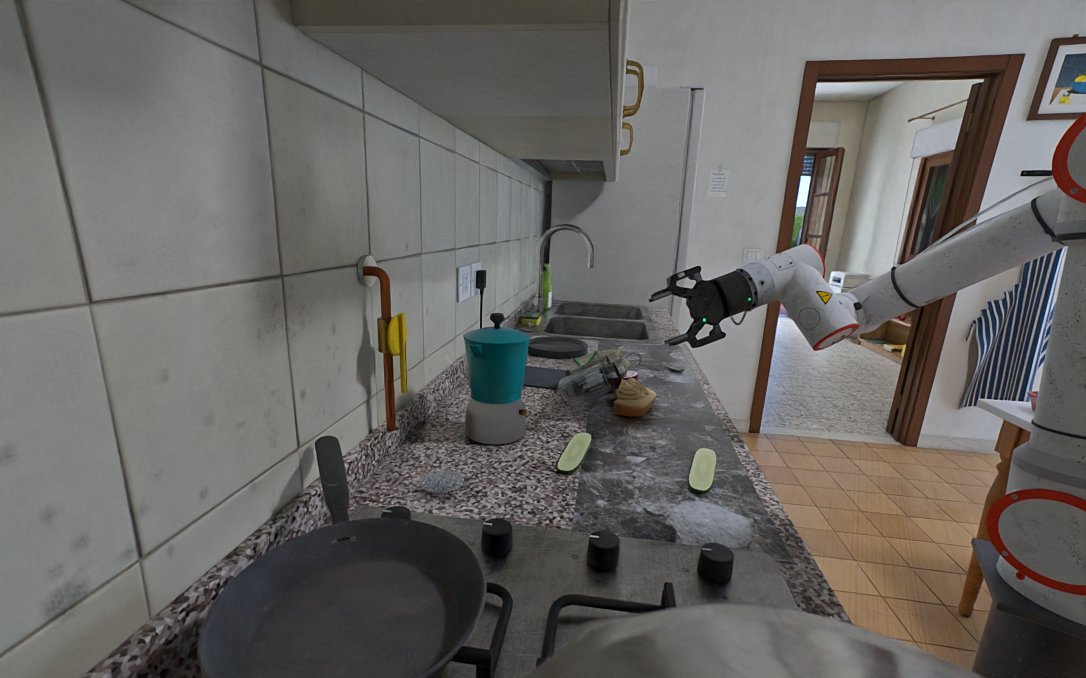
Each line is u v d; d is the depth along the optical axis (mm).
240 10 445
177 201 393
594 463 786
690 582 521
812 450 2987
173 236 392
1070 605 667
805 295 854
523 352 822
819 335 836
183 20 390
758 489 726
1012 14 2516
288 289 537
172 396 401
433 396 973
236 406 472
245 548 479
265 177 489
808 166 7165
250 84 461
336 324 638
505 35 512
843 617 489
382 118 720
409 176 829
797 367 4814
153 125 370
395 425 755
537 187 2159
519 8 477
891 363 5091
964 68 2581
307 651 365
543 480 731
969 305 2857
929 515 2334
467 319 1237
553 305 2255
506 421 832
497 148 1326
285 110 511
